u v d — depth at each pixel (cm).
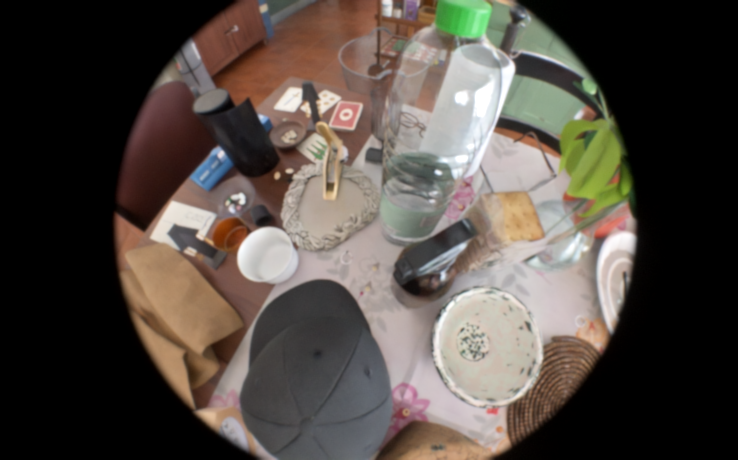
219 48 171.5
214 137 36.8
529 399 28.9
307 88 44.7
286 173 47.5
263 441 18.3
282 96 59.1
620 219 34.5
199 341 26.7
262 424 18.5
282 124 51.5
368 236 41.1
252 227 41.9
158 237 40.5
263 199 44.6
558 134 161.0
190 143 69.4
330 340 23.9
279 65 197.8
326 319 29.1
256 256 36.8
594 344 32.3
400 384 31.1
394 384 31.1
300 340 24.0
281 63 199.4
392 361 32.5
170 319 27.7
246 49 197.1
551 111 139.5
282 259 38.4
